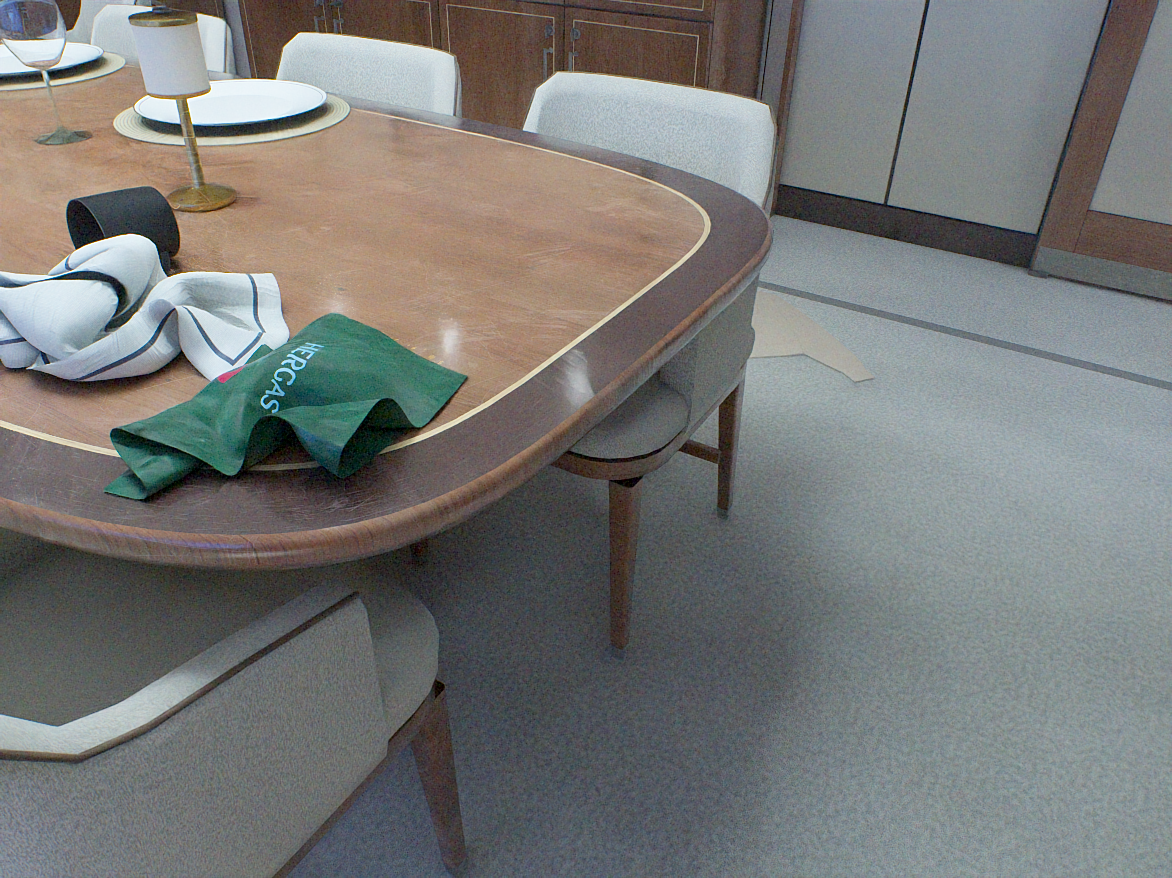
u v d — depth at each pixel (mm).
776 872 1194
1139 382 2338
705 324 933
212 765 644
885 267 2938
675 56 2770
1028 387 2300
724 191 1225
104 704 806
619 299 927
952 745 1371
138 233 917
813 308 2661
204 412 693
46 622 887
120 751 575
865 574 1691
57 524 614
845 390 2263
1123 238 2732
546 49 2945
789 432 2095
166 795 614
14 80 1665
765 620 1584
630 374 803
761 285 2791
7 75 1645
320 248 1022
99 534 607
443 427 718
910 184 3032
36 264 967
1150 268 2733
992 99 2781
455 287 942
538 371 797
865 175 3095
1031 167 2815
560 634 1544
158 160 1282
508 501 1850
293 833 758
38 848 548
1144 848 1232
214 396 707
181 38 1010
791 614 1598
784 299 2709
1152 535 1808
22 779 519
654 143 1502
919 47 2824
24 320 748
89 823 572
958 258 3021
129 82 1679
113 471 658
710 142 1446
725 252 1041
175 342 792
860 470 1974
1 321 766
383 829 1232
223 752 650
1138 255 2733
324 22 3415
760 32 3015
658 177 1269
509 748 1348
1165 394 2288
